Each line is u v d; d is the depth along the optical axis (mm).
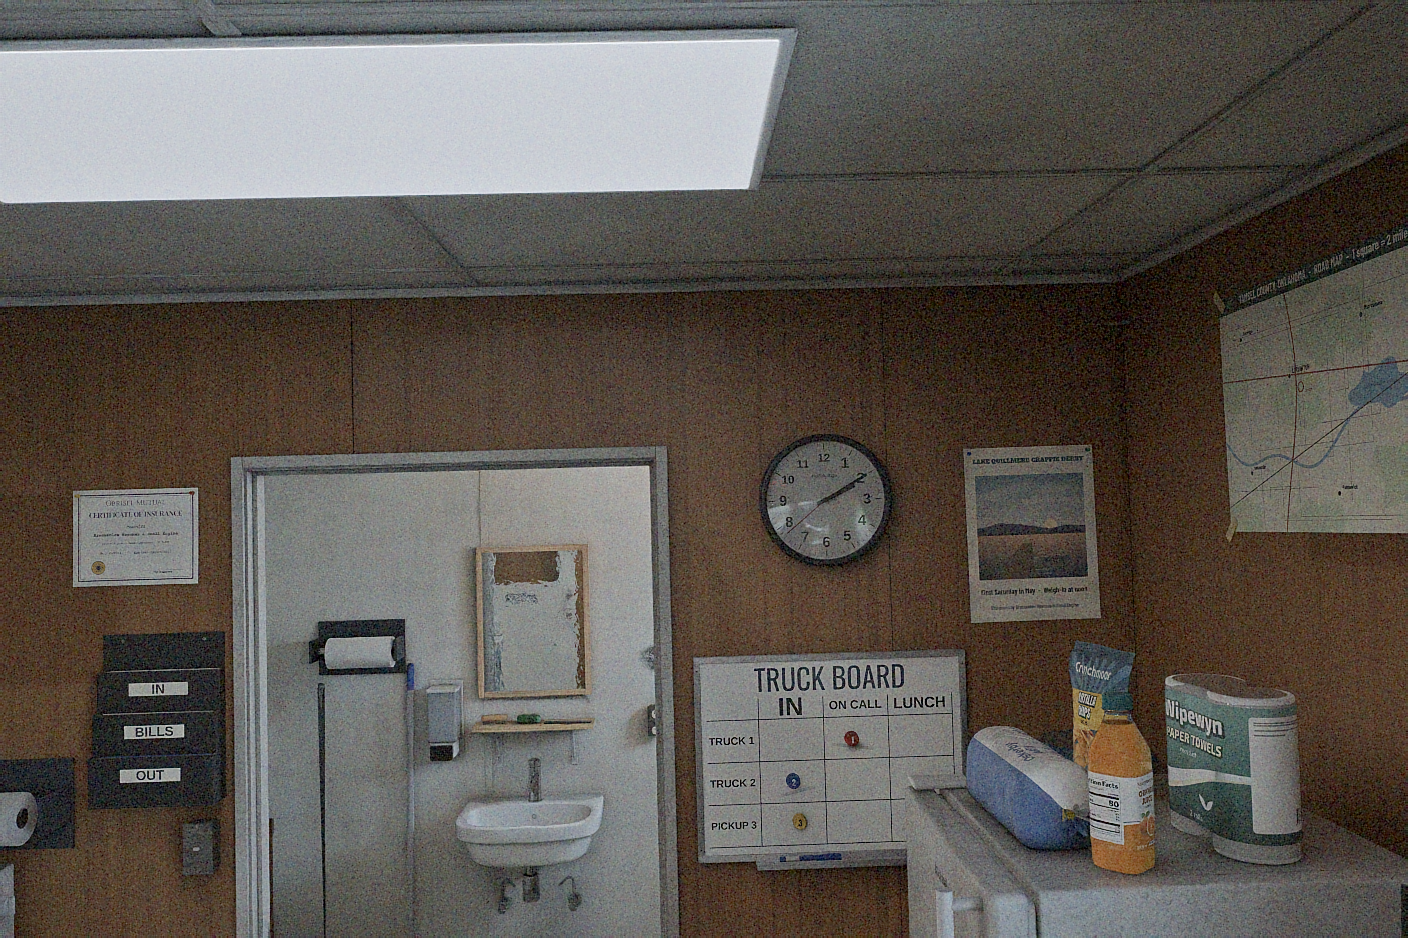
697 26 1154
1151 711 2405
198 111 1319
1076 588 2479
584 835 3654
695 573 2462
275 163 1525
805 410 2481
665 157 1545
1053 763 1557
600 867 4011
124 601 2428
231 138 1418
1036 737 2470
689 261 2297
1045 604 2477
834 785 2441
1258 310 1916
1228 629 2055
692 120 1397
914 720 2450
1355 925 1406
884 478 2434
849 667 2451
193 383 2448
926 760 2448
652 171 1610
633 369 2474
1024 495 2486
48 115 1319
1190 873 1448
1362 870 1441
